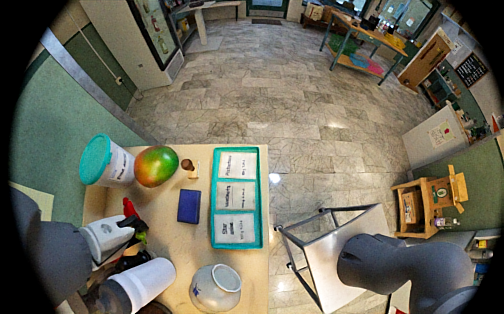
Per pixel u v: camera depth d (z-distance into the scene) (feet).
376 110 5.247
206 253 0.902
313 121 4.704
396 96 5.960
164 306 0.684
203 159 1.133
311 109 4.881
